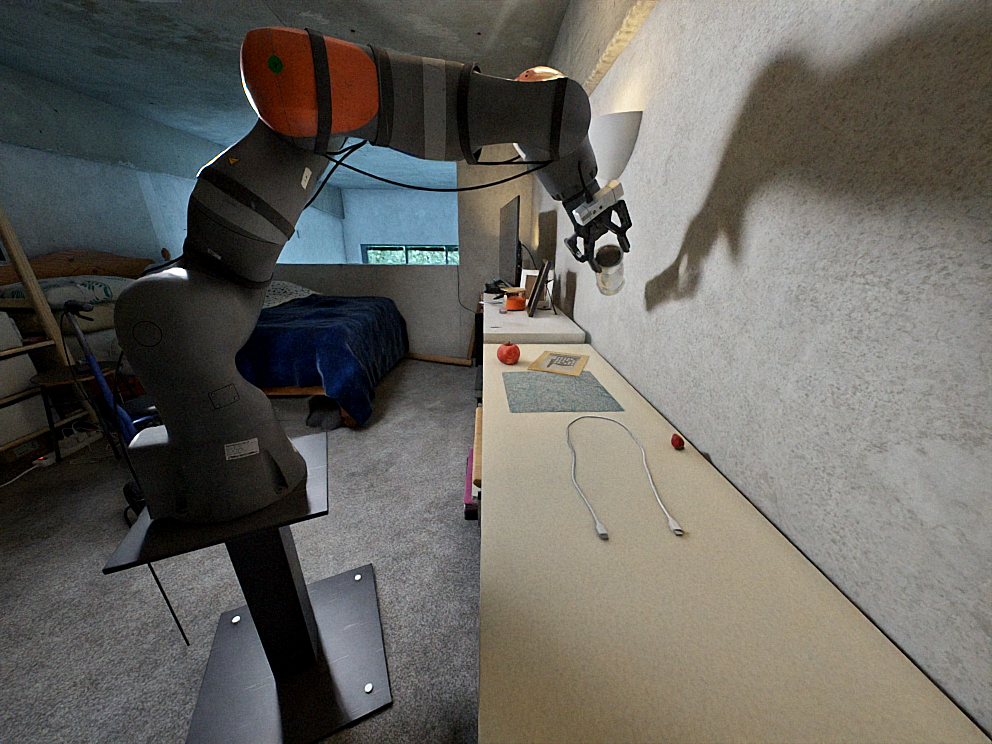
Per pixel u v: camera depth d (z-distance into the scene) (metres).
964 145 0.292
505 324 1.434
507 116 0.530
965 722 0.280
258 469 0.681
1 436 1.655
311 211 5.762
